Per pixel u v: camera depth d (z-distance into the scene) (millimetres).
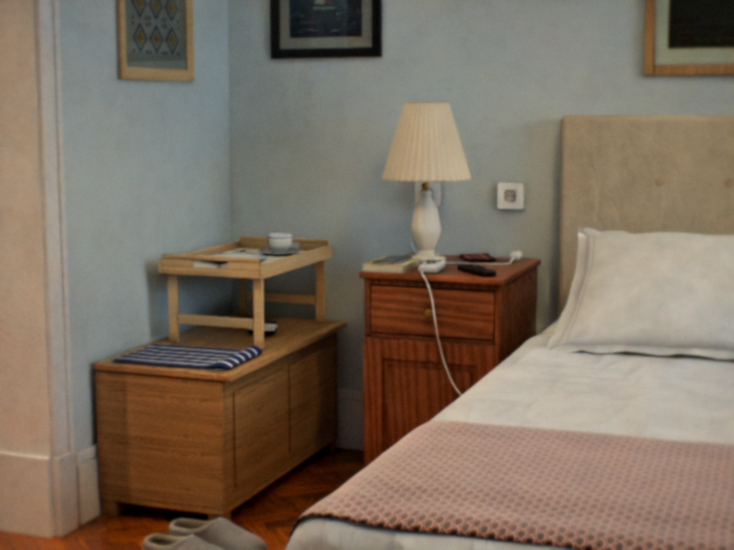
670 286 3023
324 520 1838
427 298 3519
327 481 3832
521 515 1823
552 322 3896
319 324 4039
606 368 2847
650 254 3147
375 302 3579
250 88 4172
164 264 3674
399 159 3654
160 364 3396
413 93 3964
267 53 4132
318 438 3991
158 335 3826
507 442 2215
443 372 3512
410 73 3959
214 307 4177
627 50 3701
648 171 3630
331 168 4102
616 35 3707
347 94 4047
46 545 3272
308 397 3882
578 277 3254
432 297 3513
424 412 3549
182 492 3400
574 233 3735
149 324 3771
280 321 4097
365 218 4081
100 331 3511
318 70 4073
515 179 3879
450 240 3984
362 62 4013
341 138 4075
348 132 4063
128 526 3422
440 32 3905
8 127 3213
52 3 3190
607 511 1837
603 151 3670
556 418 2393
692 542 1704
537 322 3914
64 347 3317
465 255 3844
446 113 3669
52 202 3233
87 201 3417
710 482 1974
